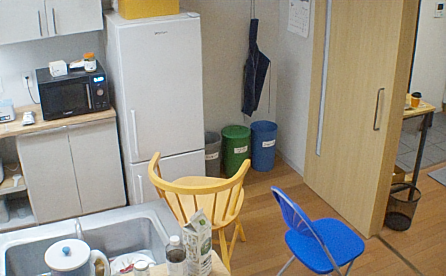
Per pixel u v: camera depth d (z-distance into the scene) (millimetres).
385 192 3096
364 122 3012
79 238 1533
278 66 4050
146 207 2181
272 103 4208
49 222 3385
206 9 3586
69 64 3258
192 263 1496
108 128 3208
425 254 3016
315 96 3511
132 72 2872
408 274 2850
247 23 3778
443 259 2952
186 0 3490
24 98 3279
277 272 2943
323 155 3560
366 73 2896
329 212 3527
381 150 2898
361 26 2844
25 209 3417
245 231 3346
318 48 3346
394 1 2518
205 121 4002
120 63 2824
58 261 1252
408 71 2716
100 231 2054
